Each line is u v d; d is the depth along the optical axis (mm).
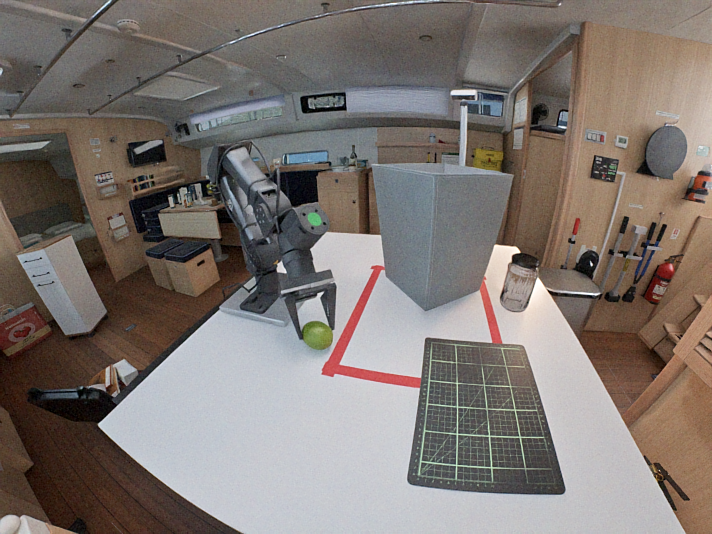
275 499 231
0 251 1205
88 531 482
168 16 760
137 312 1870
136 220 2573
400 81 2091
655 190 971
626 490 178
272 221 448
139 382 374
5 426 601
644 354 1166
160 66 1265
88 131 1797
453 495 230
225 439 301
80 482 620
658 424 435
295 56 1567
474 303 608
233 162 502
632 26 665
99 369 1224
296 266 459
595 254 1219
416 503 227
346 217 2597
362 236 1065
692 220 935
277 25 1000
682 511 289
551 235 1380
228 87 2073
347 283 723
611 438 242
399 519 211
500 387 372
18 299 1354
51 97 1114
